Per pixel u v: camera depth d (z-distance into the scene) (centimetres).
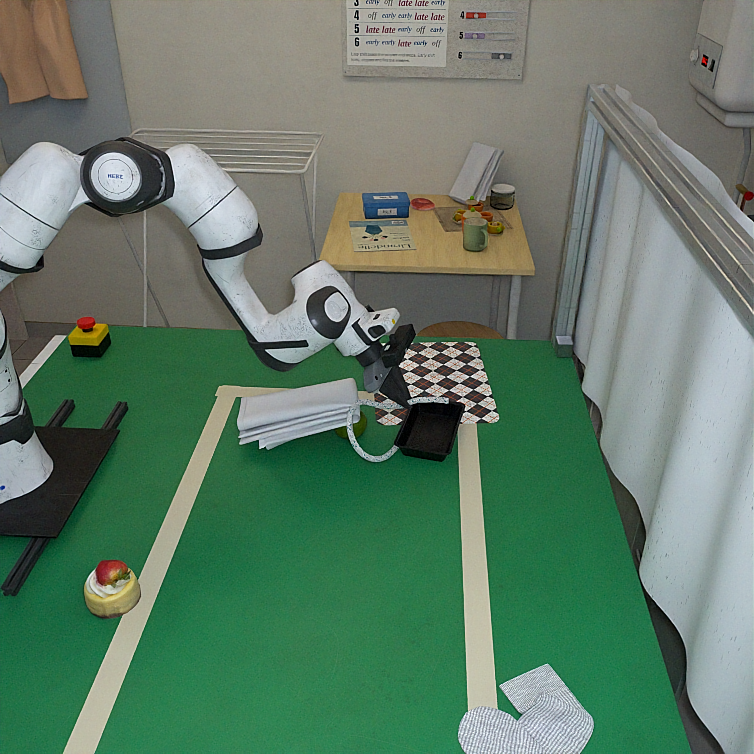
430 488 136.8
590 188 158.6
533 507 132.6
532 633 109.8
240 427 143.2
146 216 293.3
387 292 327.0
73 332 174.4
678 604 109.5
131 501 133.6
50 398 161.0
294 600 114.8
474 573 119.5
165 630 110.1
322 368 171.7
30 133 298.1
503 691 101.5
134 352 177.4
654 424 125.5
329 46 275.7
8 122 296.4
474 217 252.9
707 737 143.2
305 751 94.5
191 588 116.8
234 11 271.8
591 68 273.0
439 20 266.6
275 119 291.2
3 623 111.0
